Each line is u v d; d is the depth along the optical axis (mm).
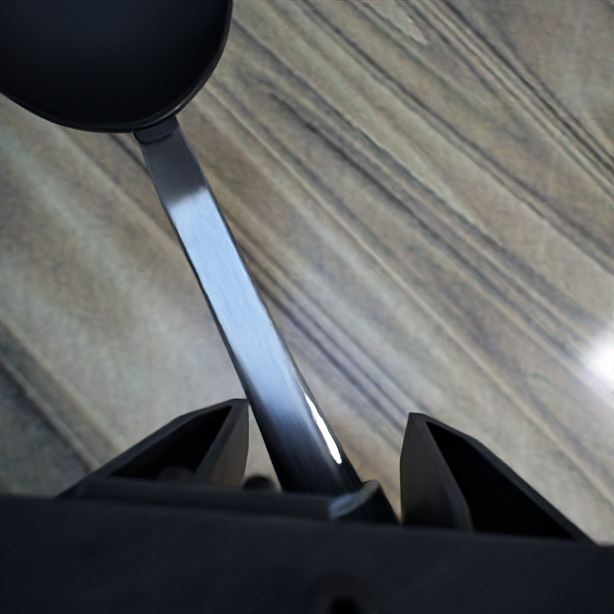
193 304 247
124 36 128
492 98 265
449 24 272
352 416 238
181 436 98
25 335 244
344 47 270
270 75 267
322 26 272
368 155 260
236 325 108
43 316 246
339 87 266
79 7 127
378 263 250
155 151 114
